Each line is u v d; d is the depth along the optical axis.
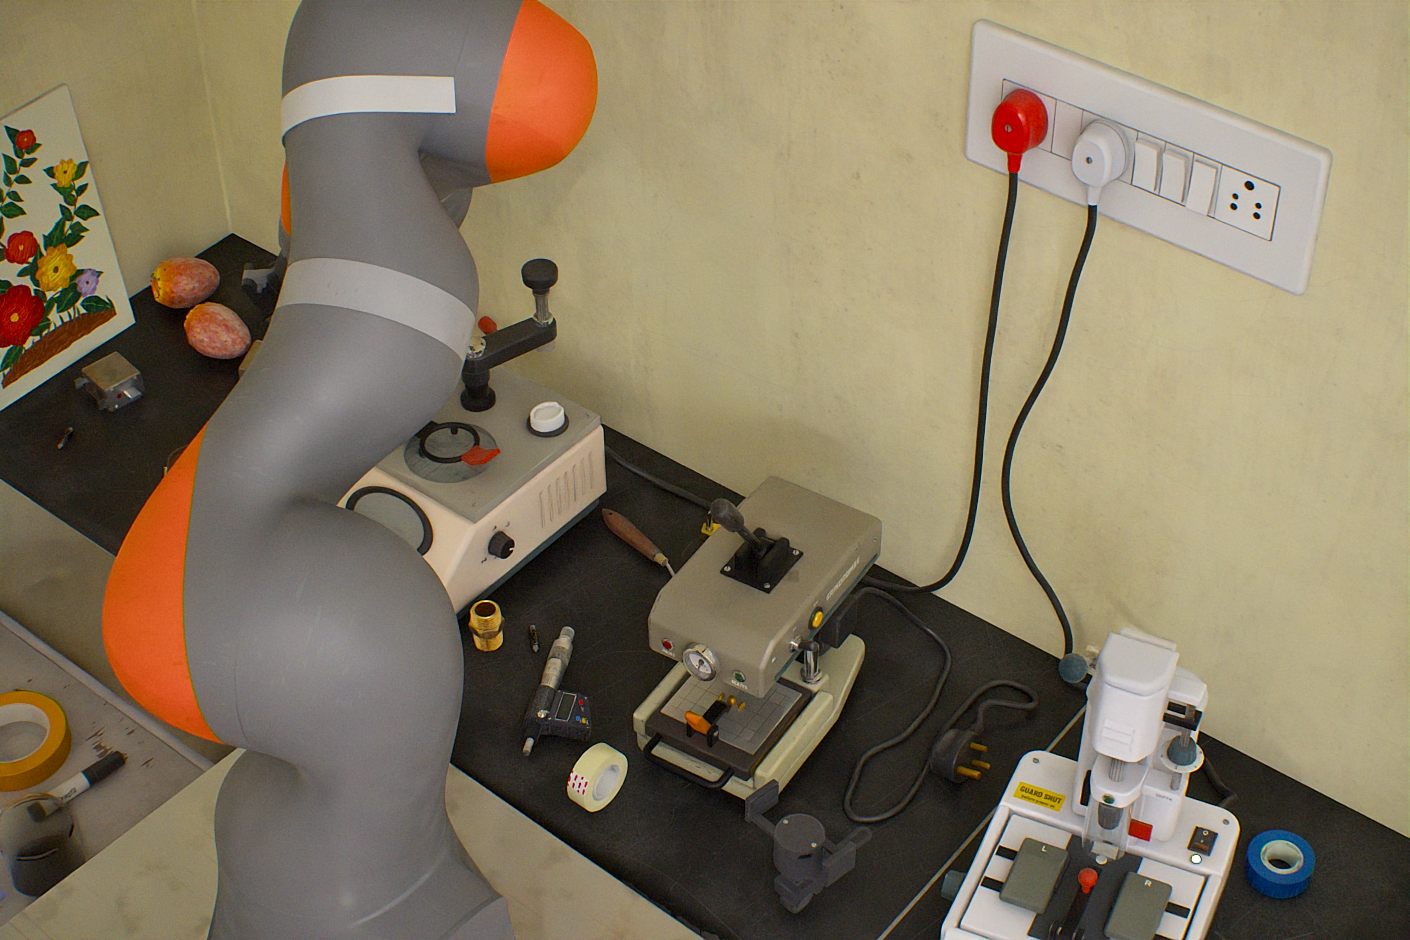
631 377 2.157
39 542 2.434
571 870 1.756
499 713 1.928
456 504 1.959
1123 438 1.783
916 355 1.886
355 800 1.447
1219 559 1.786
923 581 2.040
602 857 1.811
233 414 1.440
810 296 1.931
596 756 1.817
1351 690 1.767
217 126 2.392
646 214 2.012
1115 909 1.666
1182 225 1.617
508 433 2.033
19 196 2.182
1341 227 1.537
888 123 1.763
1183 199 1.602
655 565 2.070
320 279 1.454
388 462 2.002
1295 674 1.798
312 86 1.479
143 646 1.401
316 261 1.461
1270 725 1.849
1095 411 1.787
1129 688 1.550
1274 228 1.564
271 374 1.441
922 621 2.013
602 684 1.954
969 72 1.681
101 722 2.121
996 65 1.648
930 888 1.780
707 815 1.840
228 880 1.553
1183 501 1.777
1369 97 1.465
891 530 2.031
